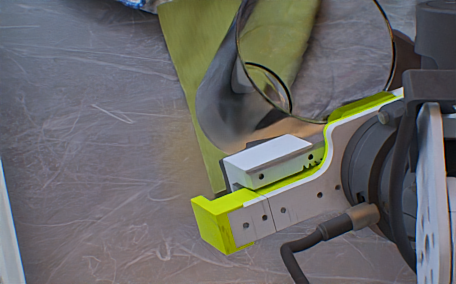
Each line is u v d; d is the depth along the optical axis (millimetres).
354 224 581
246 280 917
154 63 990
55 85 982
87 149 960
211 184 939
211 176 940
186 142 962
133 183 948
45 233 931
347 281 917
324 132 618
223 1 998
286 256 570
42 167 953
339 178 619
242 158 634
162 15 993
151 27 1004
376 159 581
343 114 622
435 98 478
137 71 987
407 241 509
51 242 928
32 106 974
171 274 919
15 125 968
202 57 989
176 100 977
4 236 924
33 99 977
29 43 997
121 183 948
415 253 514
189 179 949
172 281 917
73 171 952
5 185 917
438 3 546
